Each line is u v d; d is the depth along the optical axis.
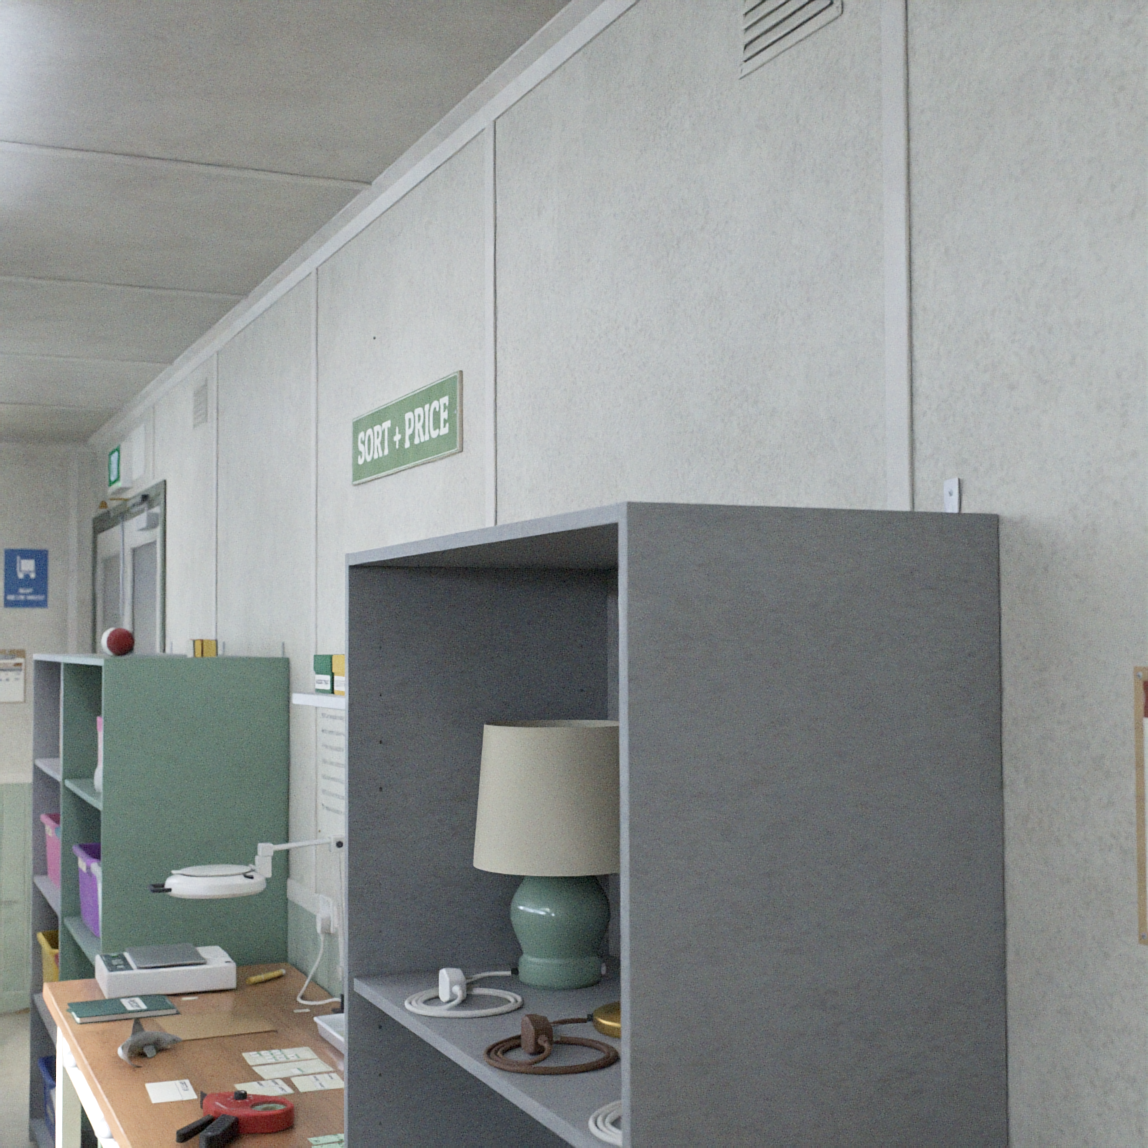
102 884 3.892
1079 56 1.445
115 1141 2.924
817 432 1.836
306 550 3.961
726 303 2.035
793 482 1.882
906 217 1.676
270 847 3.396
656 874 1.377
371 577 2.186
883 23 1.716
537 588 2.284
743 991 1.407
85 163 3.186
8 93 2.778
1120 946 1.384
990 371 1.554
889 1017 1.466
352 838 2.161
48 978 5.285
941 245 1.628
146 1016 3.426
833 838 1.450
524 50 2.564
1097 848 1.411
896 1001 1.470
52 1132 5.228
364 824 2.169
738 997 1.404
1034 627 1.491
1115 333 1.399
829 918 1.445
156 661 3.964
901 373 1.678
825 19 1.824
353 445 3.555
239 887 3.284
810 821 1.441
